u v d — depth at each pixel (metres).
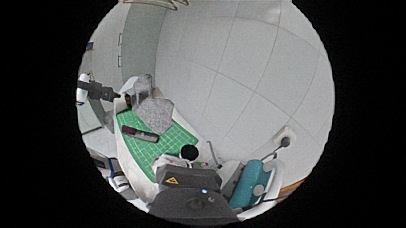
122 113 0.325
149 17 0.505
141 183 0.119
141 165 0.181
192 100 0.577
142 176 0.146
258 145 0.320
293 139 0.170
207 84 0.454
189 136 0.381
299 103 0.173
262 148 0.305
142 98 0.448
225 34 0.306
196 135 0.401
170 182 0.062
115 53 0.690
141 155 0.215
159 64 0.871
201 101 0.518
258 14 0.174
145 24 0.536
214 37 0.347
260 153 0.314
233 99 0.372
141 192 0.086
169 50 0.651
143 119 0.361
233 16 0.246
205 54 0.411
